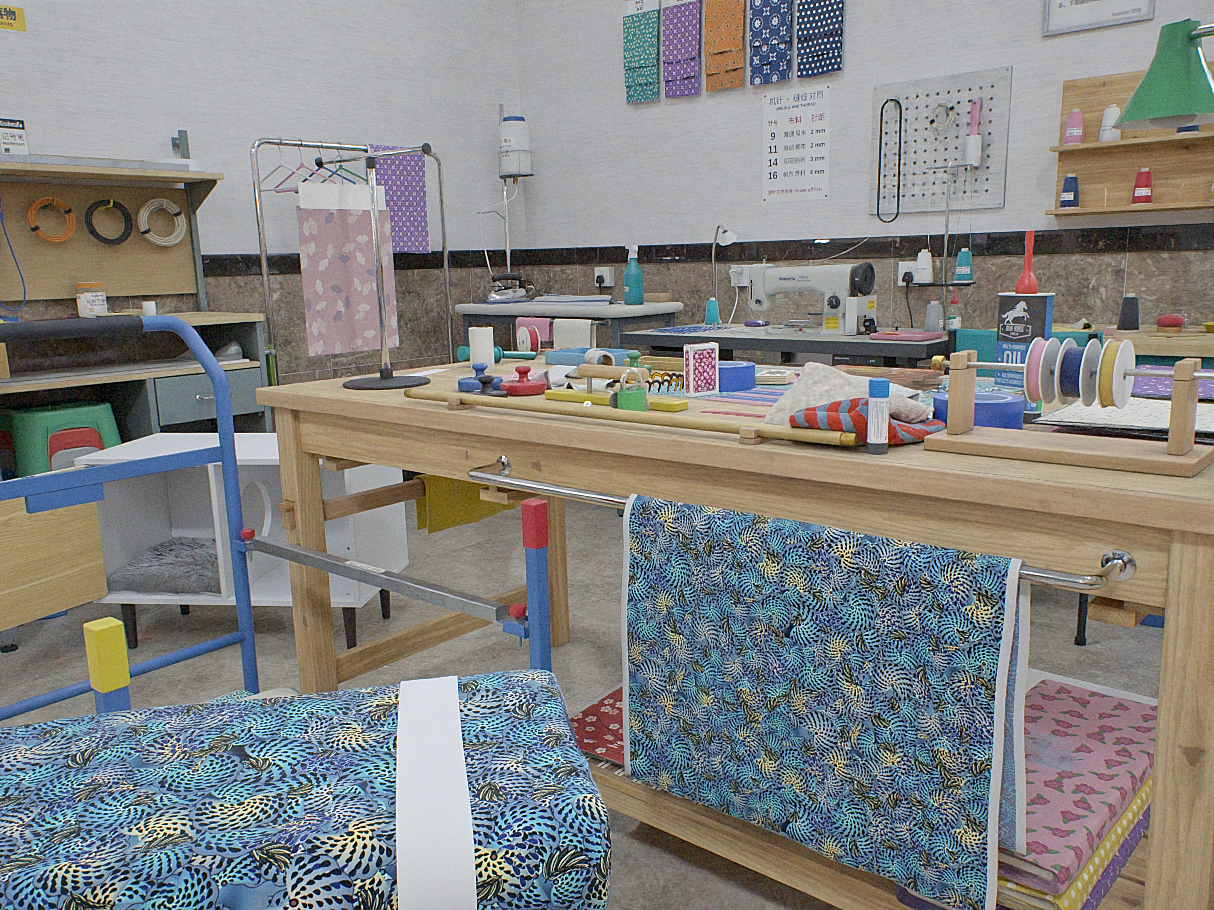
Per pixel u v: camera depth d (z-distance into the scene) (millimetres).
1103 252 3382
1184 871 1113
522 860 546
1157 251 3288
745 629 1331
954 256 3700
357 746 646
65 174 3301
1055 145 3448
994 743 1140
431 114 4581
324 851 537
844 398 1384
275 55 3989
